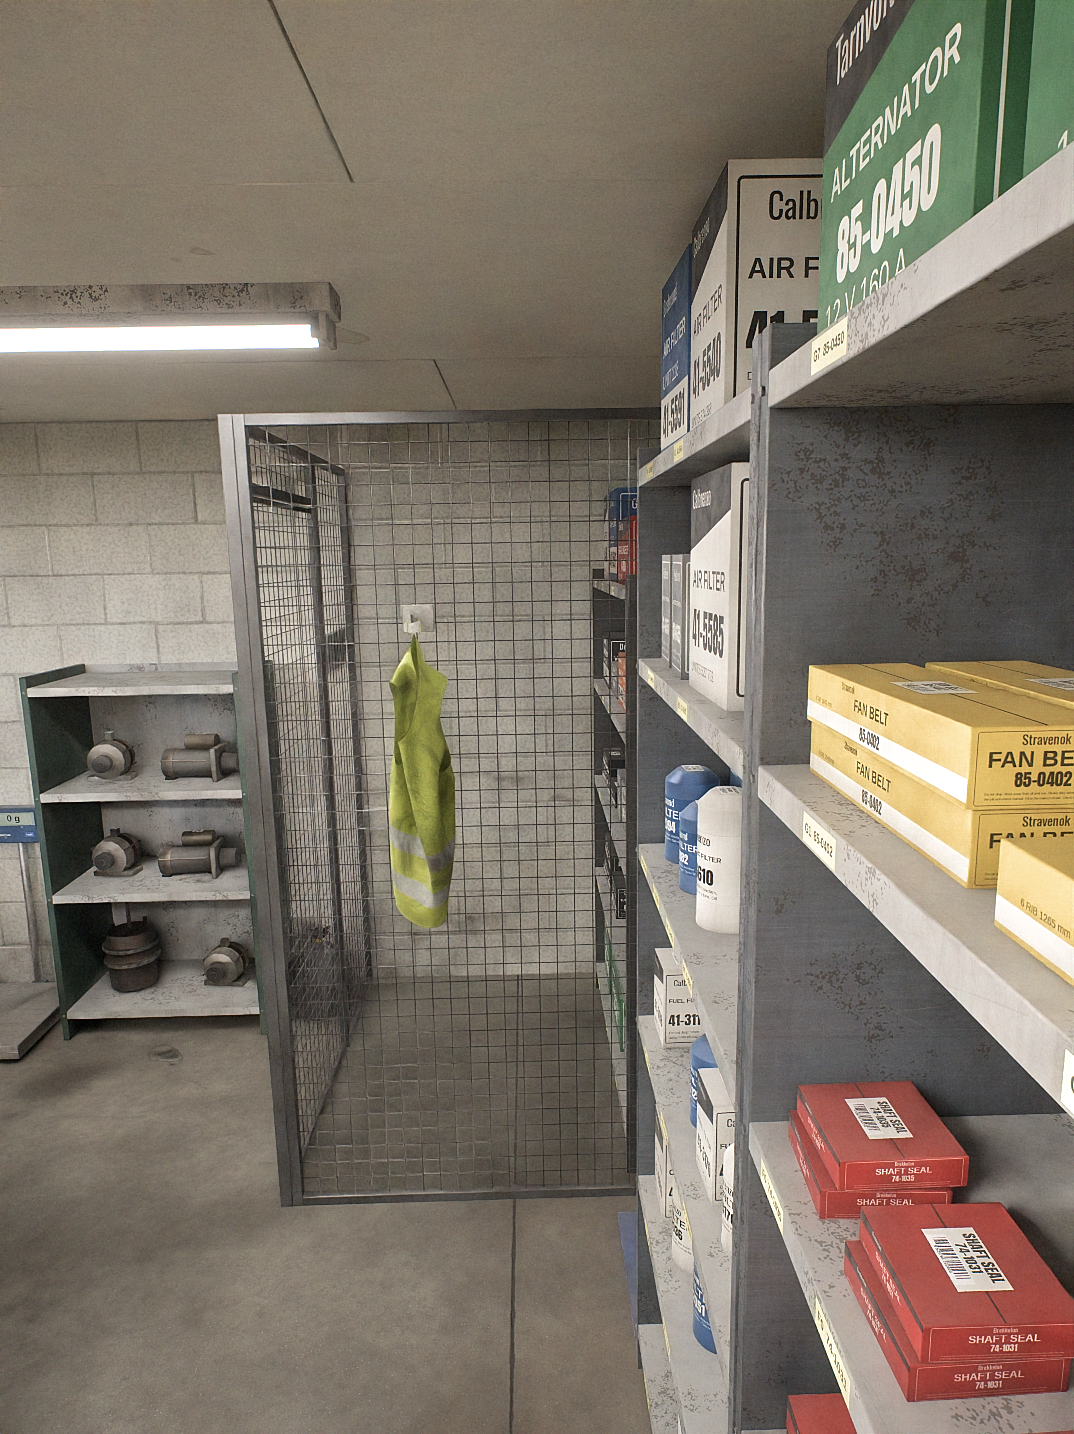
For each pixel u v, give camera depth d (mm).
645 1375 1900
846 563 822
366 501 3603
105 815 3806
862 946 890
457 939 3949
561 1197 2594
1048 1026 383
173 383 2813
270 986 2456
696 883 1533
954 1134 898
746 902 918
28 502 3577
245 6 913
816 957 891
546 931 3954
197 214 1456
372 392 3026
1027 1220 781
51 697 3424
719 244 1132
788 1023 904
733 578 1115
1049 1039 382
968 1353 611
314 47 987
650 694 1763
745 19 950
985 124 494
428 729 2200
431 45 987
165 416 3441
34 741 3300
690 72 1052
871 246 640
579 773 3824
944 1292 634
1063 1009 393
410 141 1213
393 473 3584
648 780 1794
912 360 608
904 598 828
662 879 1616
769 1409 987
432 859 2213
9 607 3650
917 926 511
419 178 1331
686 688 1351
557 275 1806
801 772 824
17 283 1794
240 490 2220
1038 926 438
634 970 2572
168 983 3708
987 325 516
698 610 1299
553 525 3634
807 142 1238
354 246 1617
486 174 1322
